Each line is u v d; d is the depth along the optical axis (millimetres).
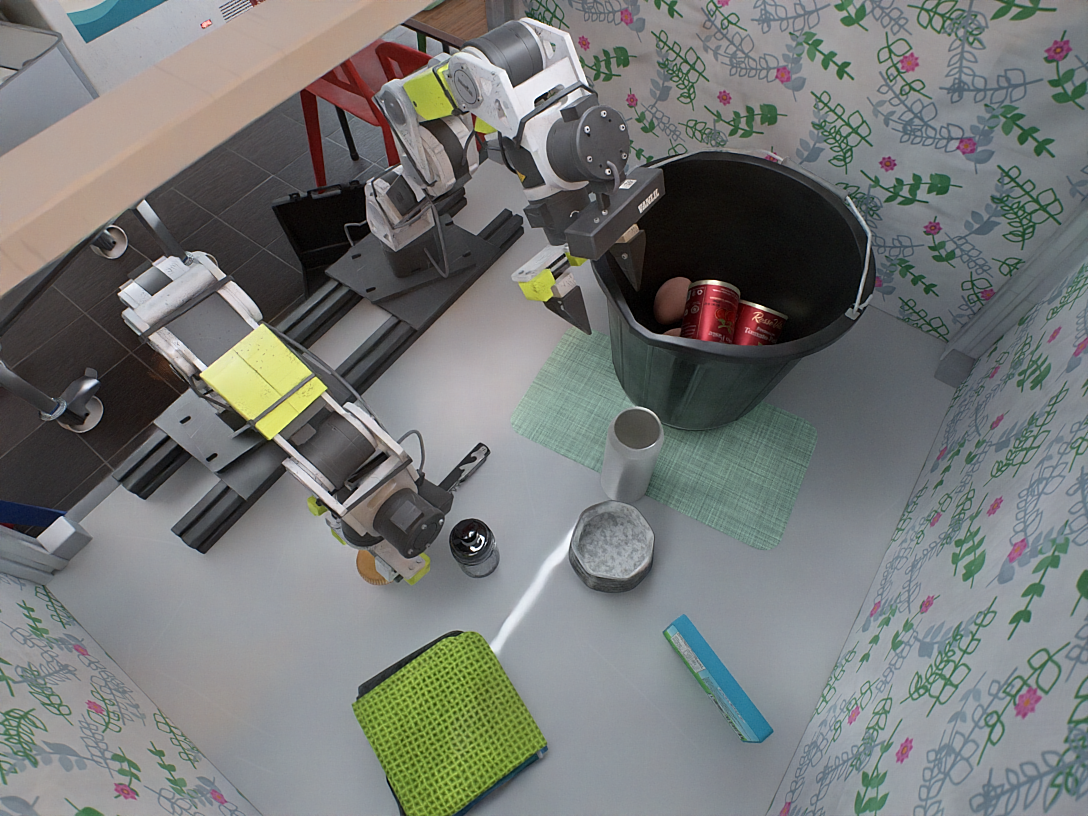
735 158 754
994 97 657
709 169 765
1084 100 609
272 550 780
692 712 686
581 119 454
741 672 707
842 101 761
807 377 907
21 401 1907
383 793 647
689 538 787
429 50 2856
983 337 856
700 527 794
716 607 743
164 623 734
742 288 888
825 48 726
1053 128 645
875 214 850
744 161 751
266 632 730
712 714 685
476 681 667
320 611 742
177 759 610
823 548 779
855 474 830
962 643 468
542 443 852
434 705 655
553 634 729
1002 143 686
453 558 775
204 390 706
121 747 552
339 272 951
